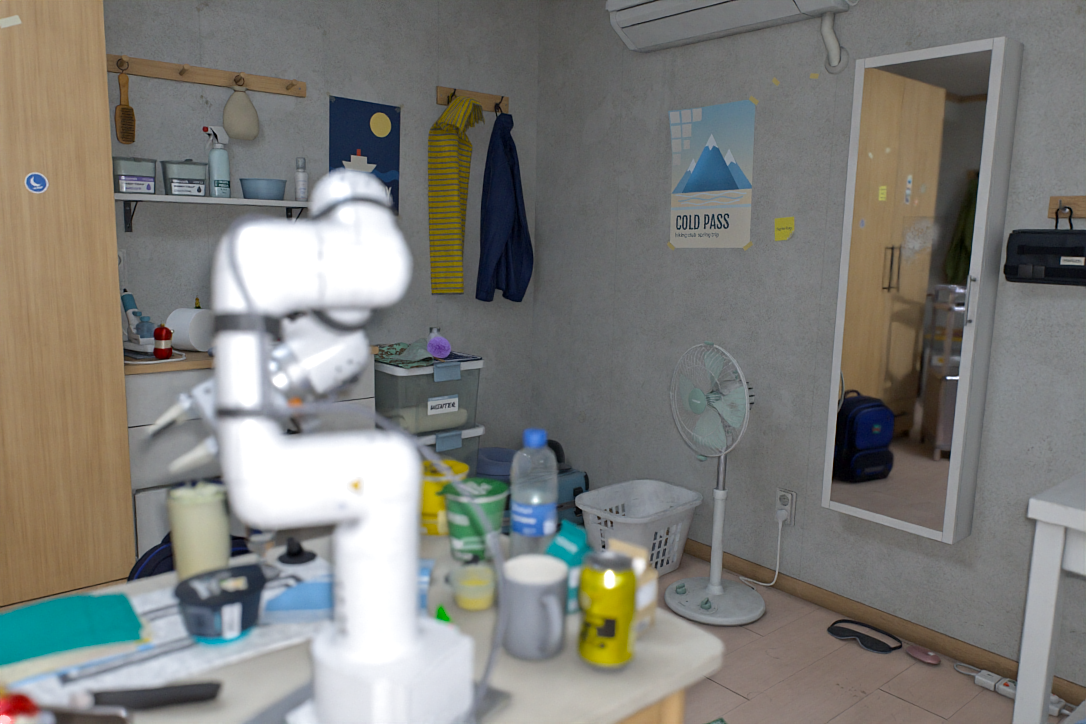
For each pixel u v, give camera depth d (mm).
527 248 3562
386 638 764
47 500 2049
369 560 750
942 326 2226
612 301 3358
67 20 1941
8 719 657
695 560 3084
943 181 2192
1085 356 2079
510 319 3679
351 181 806
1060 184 2089
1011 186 2177
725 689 2204
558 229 3576
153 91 2618
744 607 2617
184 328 2489
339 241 742
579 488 3354
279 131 2895
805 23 2594
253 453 699
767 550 2874
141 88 2595
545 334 3703
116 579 2180
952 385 2219
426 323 3396
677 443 3153
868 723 2062
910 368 2304
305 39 2911
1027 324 2176
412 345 2992
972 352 2172
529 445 1119
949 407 2230
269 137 2875
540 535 1121
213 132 2663
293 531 2654
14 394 1973
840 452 2492
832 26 2505
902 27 2362
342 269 740
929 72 2196
